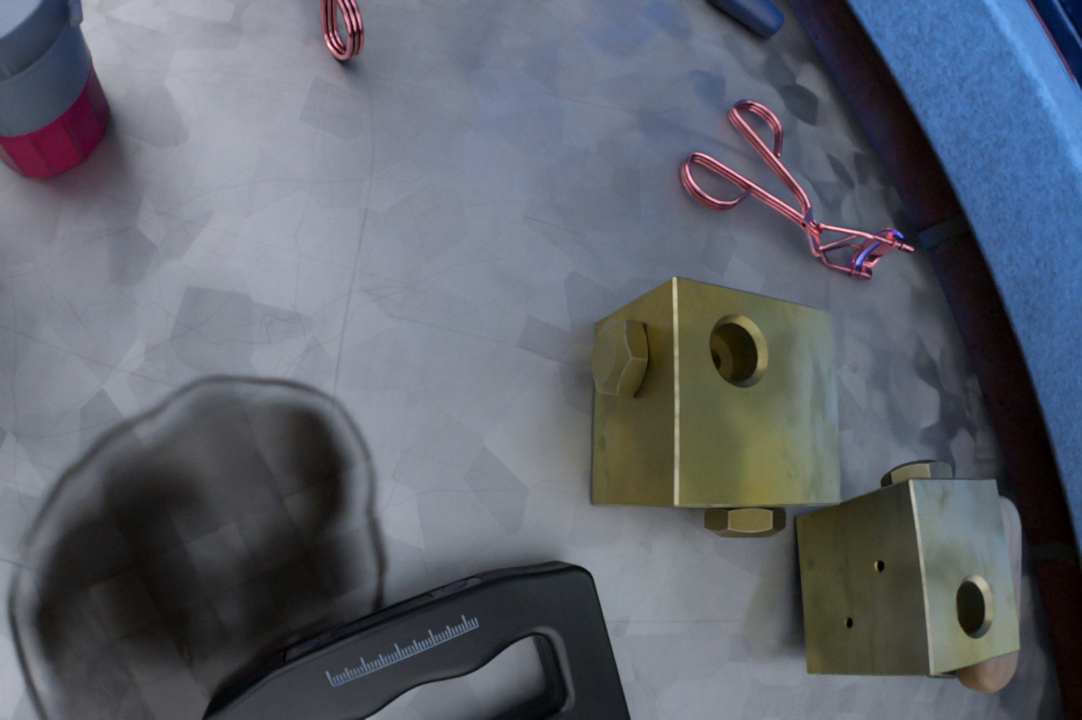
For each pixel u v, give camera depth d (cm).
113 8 17.2
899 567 17.2
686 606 20.6
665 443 16.3
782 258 25.6
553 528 19.4
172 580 14.9
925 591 16.0
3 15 10.1
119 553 14.5
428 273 19.7
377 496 17.7
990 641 15.9
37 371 14.6
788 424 17.3
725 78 27.0
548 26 23.7
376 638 15.0
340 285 18.6
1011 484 29.9
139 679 13.9
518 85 22.5
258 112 18.6
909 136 30.5
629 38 25.2
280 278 17.9
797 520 22.8
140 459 15.3
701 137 25.4
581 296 21.5
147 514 15.0
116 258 16.1
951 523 17.2
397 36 21.1
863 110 32.4
